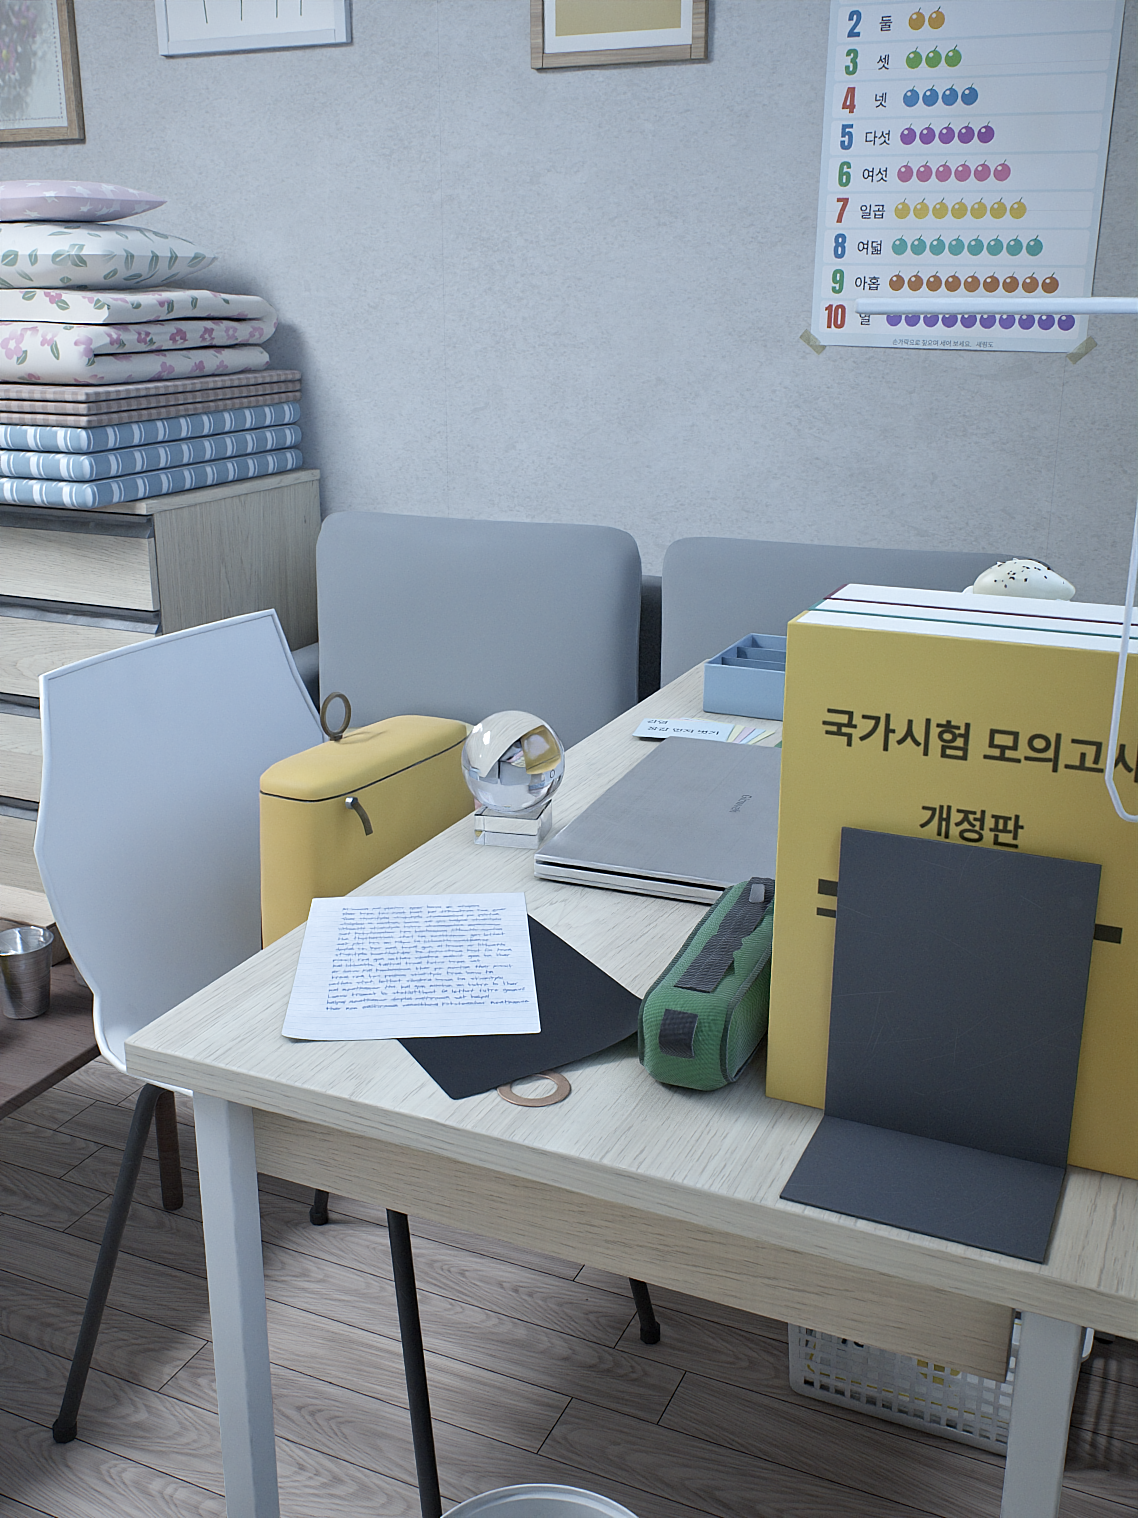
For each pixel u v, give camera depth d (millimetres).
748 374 2477
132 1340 1708
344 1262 1844
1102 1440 1562
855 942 747
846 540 2485
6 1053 1665
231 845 1606
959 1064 742
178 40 2734
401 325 2716
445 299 2667
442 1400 1617
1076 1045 714
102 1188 1993
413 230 2656
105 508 2454
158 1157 1931
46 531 2525
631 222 2489
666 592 2301
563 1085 811
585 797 1264
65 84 2847
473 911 1034
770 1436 1567
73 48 2829
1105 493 2298
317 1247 1872
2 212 2476
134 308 2401
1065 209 2212
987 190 2249
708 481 2556
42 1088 1615
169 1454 1543
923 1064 750
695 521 2585
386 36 2578
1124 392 2248
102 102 2850
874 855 730
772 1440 1562
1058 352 2271
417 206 2640
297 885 1322
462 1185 863
